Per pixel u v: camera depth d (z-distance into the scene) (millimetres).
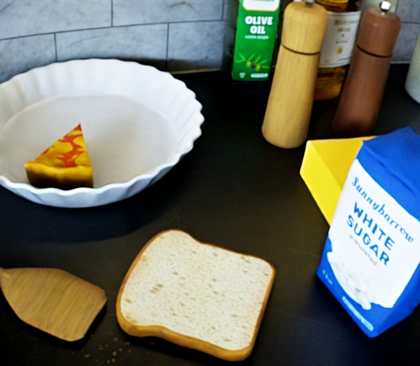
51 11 559
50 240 414
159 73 591
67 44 595
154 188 482
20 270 372
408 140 320
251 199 482
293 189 500
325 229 457
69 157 453
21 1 536
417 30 764
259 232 447
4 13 537
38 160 447
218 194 484
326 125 605
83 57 615
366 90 532
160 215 453
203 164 520
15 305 347
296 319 373
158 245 405
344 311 381
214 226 448
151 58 650
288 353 347
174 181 493
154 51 645
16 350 323
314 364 340
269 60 600
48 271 377
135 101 596
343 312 380
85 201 436
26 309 344
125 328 345
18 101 558
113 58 631
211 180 500
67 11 566
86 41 602
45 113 561
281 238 443
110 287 382
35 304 349
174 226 444
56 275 375
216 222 452
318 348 352
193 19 632
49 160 449
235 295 371
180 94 564
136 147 522
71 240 417
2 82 595
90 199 430
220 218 457
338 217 357
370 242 325
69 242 415
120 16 596
